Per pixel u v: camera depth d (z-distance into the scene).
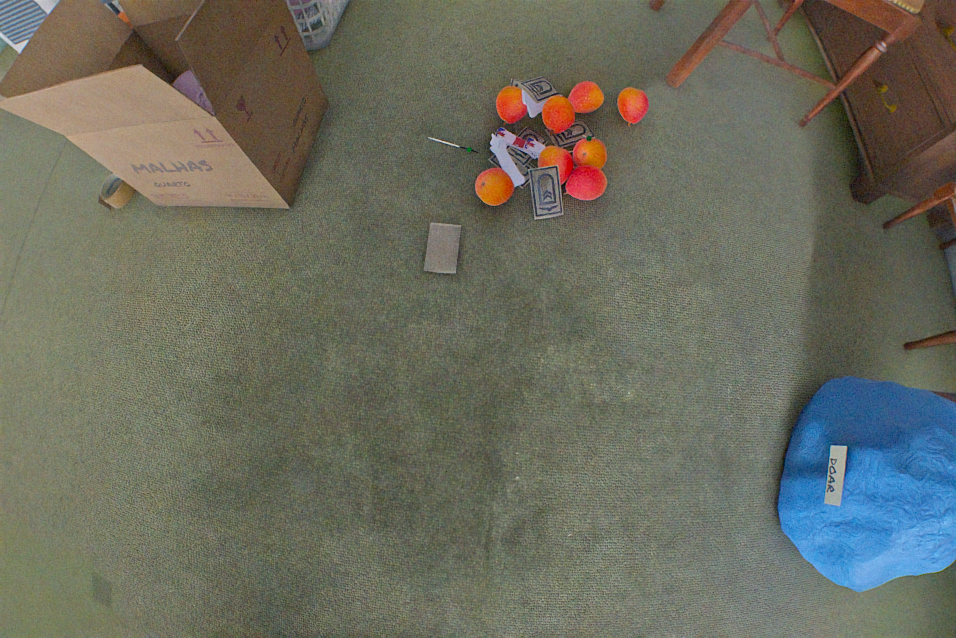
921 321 0.719
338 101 0.814
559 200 0.732
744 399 0.680
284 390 0.679
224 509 0.631
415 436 0.666
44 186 0.790
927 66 0.496
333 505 0.639
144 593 0.585
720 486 0.647
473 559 0.624
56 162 0.807
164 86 0.367
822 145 0.820
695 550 0.623
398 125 0.796
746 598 0.598
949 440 0.356
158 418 0.663
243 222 0.749
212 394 0.675
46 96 0.338
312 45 0.833
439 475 0.653
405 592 0.609
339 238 0.740
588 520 0.638
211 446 0.655
